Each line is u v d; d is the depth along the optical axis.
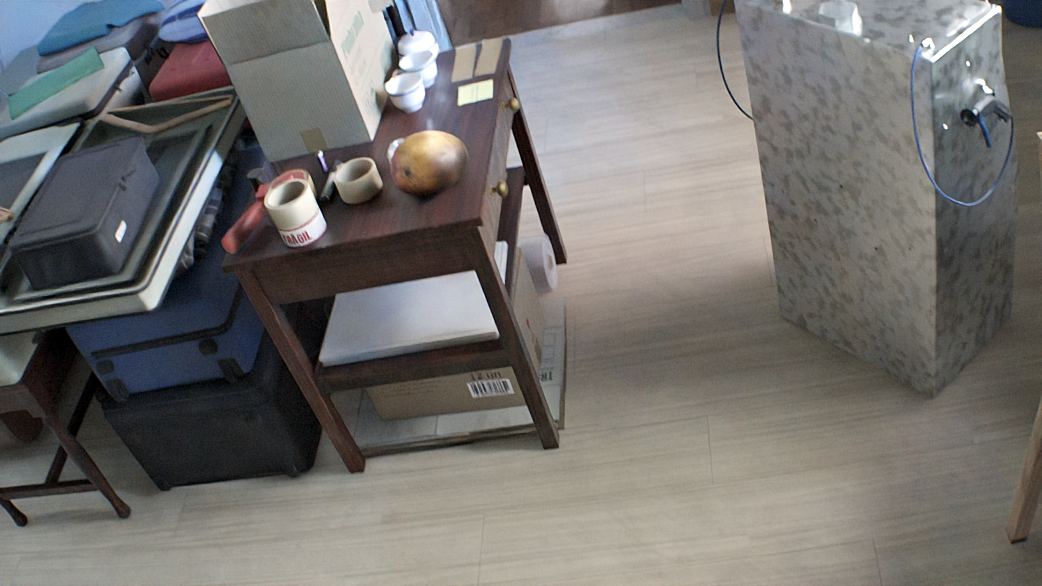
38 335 2.127
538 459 2.312
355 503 2.328
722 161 2.978
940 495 2.007
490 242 1.999
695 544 2.059
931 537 1.942
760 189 2.846
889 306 2.124
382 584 2.145
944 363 2.148
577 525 2.156
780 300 2.438
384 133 2.178
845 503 2.048
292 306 2.452
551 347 2.505
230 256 1.970
